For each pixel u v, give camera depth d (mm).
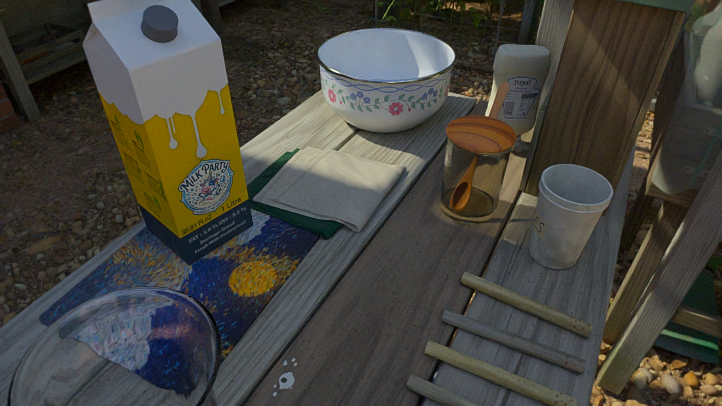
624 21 451
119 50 373
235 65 2818
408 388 399
